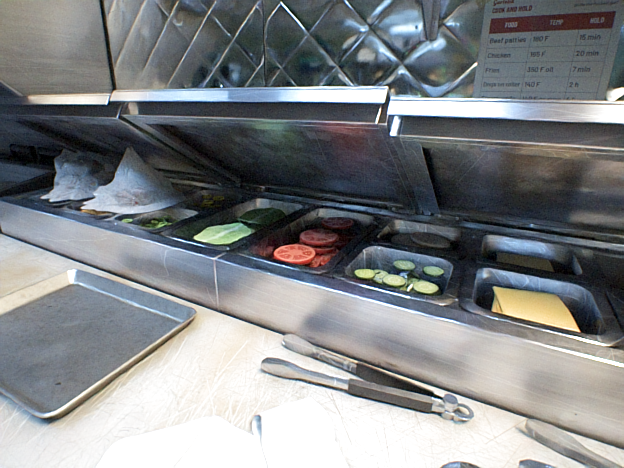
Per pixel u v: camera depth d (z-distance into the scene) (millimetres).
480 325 407
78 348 509
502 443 371
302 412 400
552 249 645
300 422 387
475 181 564
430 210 719
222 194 985
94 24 1070
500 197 606
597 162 408
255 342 528
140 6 1009
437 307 443
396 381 431
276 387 446
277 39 844
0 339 524
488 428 389
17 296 609
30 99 752
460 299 464
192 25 945
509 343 390
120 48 1096
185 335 542
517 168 479
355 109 455
